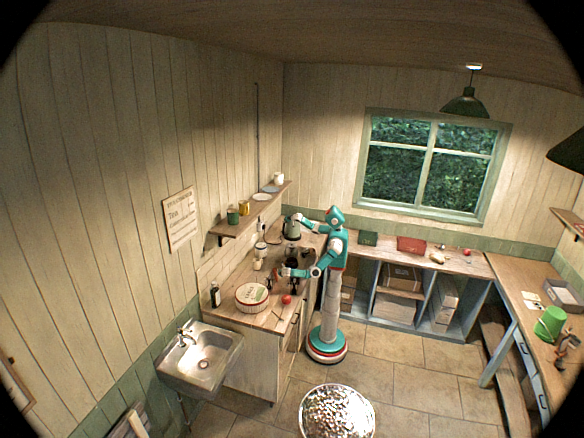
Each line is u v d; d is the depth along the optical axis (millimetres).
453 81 2245
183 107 1388
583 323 1769
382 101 2491
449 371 2438
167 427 1668
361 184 2939
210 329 1756
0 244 693
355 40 1212
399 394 2249
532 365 1620
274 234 2850
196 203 1645
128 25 911
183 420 1855
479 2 522
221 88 1687
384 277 2796
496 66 1487
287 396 2229
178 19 872
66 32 753
